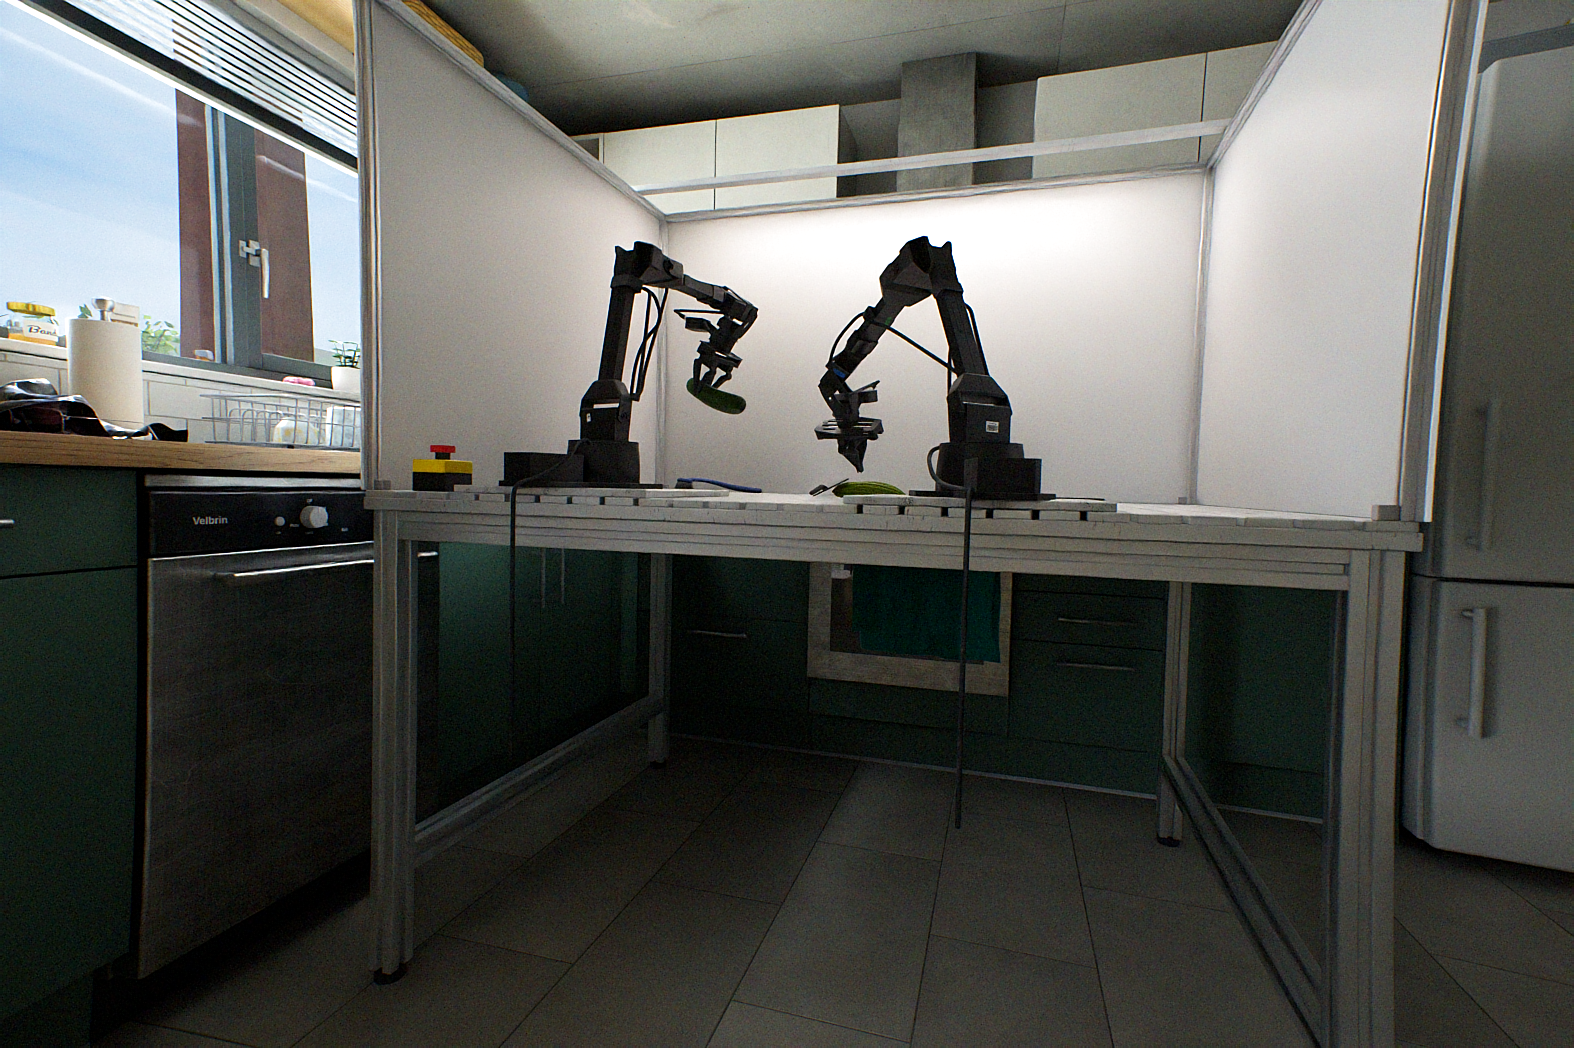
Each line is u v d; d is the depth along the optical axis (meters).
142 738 1.170
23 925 1.060
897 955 1.423
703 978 1.344
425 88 1.393
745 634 2.452
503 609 1.969
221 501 1.246
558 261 1.799
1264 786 2.106
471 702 1.863
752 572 2.438
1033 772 2.275
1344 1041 0.903
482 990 1.306
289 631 1.373
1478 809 1.841
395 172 1.332
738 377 2.247
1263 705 2.041
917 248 1.254
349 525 1.482
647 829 1.906
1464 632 1.834
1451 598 1.838
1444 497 1.845
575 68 2.676
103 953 1.146
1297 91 1.328
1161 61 2.292
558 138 1.755
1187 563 0.939
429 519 1.260
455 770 1.818
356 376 2.228
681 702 2.597
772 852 1.802
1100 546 0.957
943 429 2.078
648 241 2.224
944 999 1.308
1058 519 0.961
